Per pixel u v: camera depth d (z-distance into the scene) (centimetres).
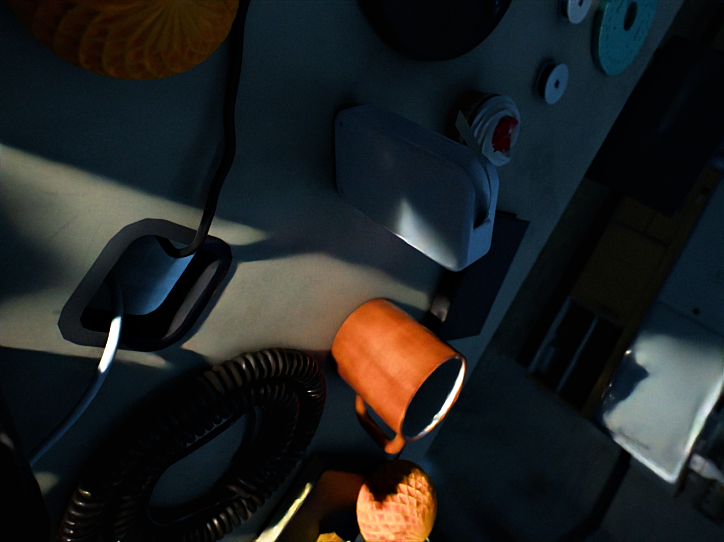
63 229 26.2
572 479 569.3
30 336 26.9
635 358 269.5
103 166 26.6
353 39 35.5
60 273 26.9
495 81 50.0
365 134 34.3
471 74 46.8
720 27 330.7
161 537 37.0
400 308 48.1
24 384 27.5
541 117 59.5
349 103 37.3
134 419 32.8
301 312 41.5
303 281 40.4
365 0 34.0
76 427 30.7
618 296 283.0
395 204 34.3
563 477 527.9
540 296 290.8
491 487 354.4
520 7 48.6
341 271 43.4
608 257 293.6
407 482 53.1
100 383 29.2
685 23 303.7
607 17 60.4
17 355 26.8
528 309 284.3
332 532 51.9
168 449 33.8
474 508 343.1
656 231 287.9
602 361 322.6
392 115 35.2
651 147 99.8
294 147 35.1
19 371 27.1
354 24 35.1
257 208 34.7
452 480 293.4
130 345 31.2
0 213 24.0
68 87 24.2
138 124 27.1
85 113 25.1
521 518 455.2
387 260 47.6
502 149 46.2
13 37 22.0
